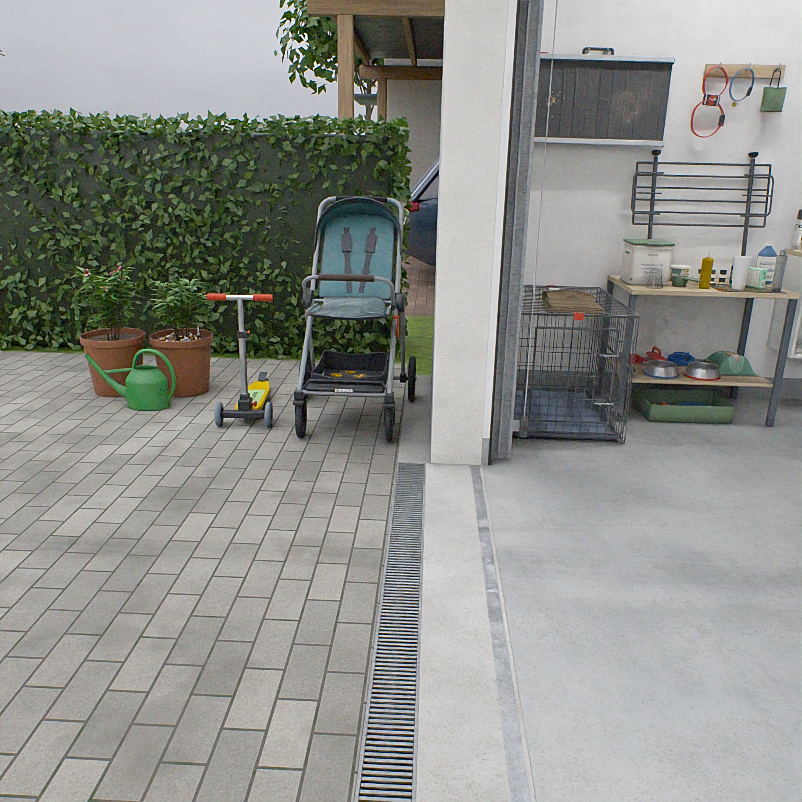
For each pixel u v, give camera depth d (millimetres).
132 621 1922
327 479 2821
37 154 4328
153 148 4287
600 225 3732
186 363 3700
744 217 3688
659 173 3588
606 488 2796
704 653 1844
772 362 3914
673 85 3513
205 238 4375
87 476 2800
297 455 3048
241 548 2300
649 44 3462
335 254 3536
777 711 1650
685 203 3680
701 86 3509
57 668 1738
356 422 3458
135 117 4306
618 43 3467
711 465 3040
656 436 3361
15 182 4369
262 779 1437
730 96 3485
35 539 2326
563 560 2271
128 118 4257
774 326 3800
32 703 1624
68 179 4365
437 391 2900
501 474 2903
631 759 1506
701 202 3675
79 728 1556
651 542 2394
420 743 1535
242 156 4237
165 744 1518
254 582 2114
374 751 1602
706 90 3513
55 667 1741
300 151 4256
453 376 2877
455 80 2541
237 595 2048
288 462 2974
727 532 2472
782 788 1443
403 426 3418
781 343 3404
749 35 3431
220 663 1768
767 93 3440
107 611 1962
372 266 3508
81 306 4607
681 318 3862
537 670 1768
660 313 3859
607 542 2387
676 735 1573
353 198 3501
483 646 1853
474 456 2980
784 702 1679
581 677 1747
